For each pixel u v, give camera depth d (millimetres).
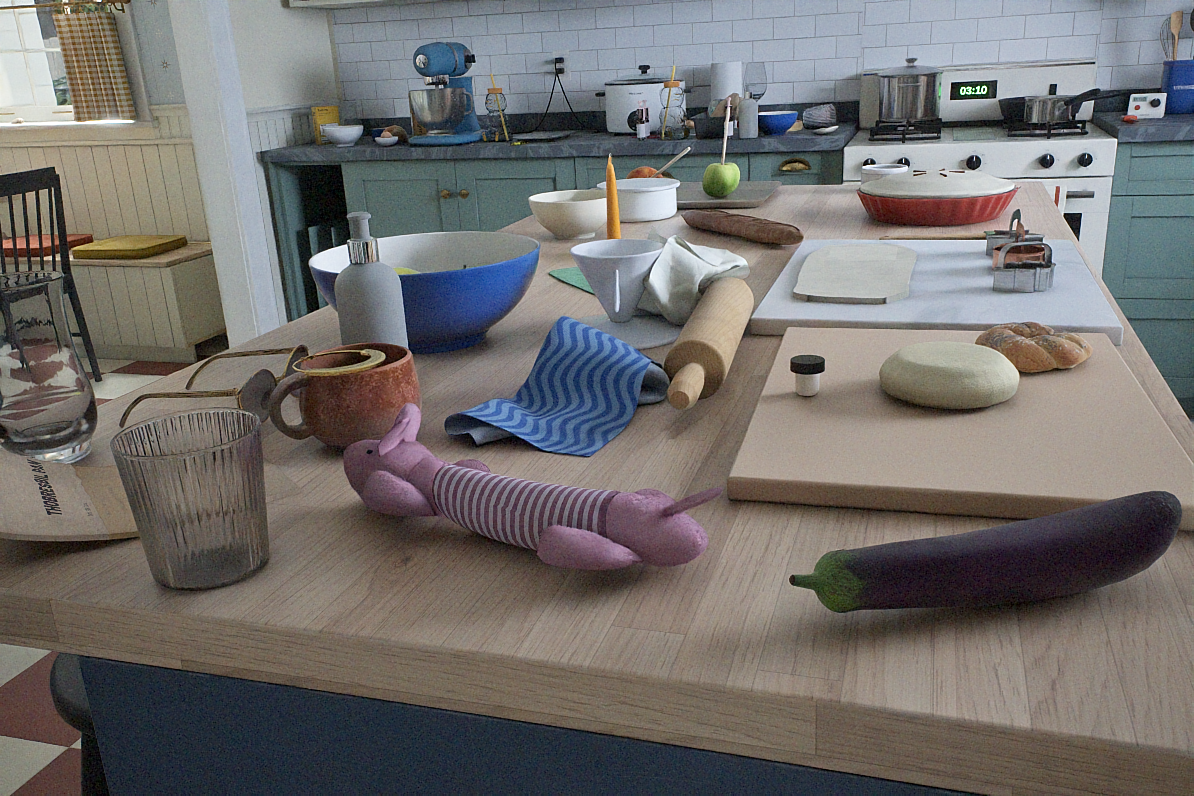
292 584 632
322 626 583
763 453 745
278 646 590
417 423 721
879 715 488
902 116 3457
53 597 634
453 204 3735
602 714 536
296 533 700
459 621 580
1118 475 679
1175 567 598
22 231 5111
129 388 4225
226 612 604
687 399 835
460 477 673
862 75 3677
